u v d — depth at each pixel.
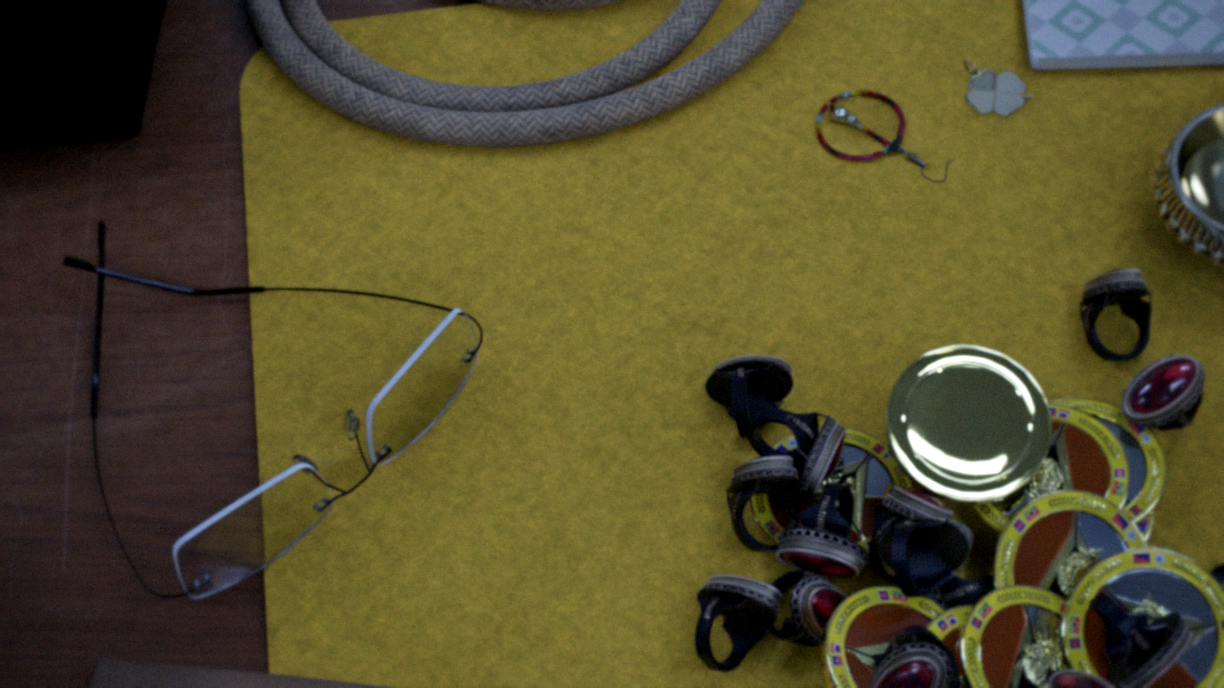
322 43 0.970
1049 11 0.965
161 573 0.856
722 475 0.865
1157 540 0.843
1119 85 0.955
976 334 0.893
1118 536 0.824
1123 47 0.953
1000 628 0.798
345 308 0.912
